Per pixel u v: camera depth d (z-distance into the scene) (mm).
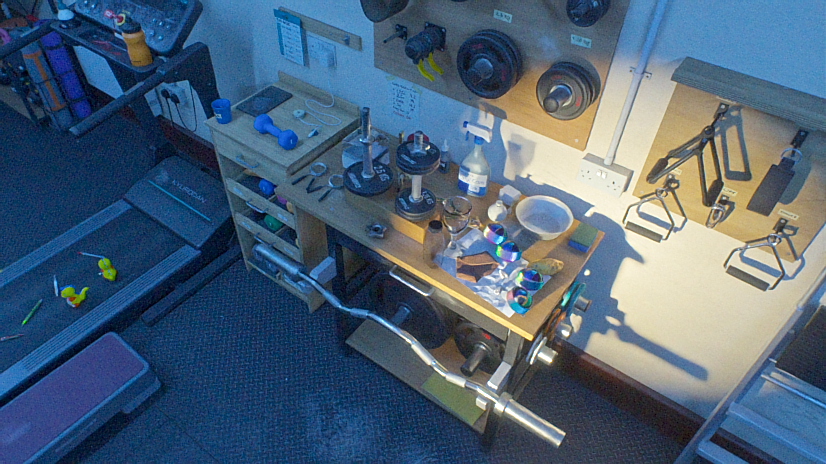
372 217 1870
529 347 1807
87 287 2537
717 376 1965
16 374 2218
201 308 2646
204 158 3333
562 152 1825
